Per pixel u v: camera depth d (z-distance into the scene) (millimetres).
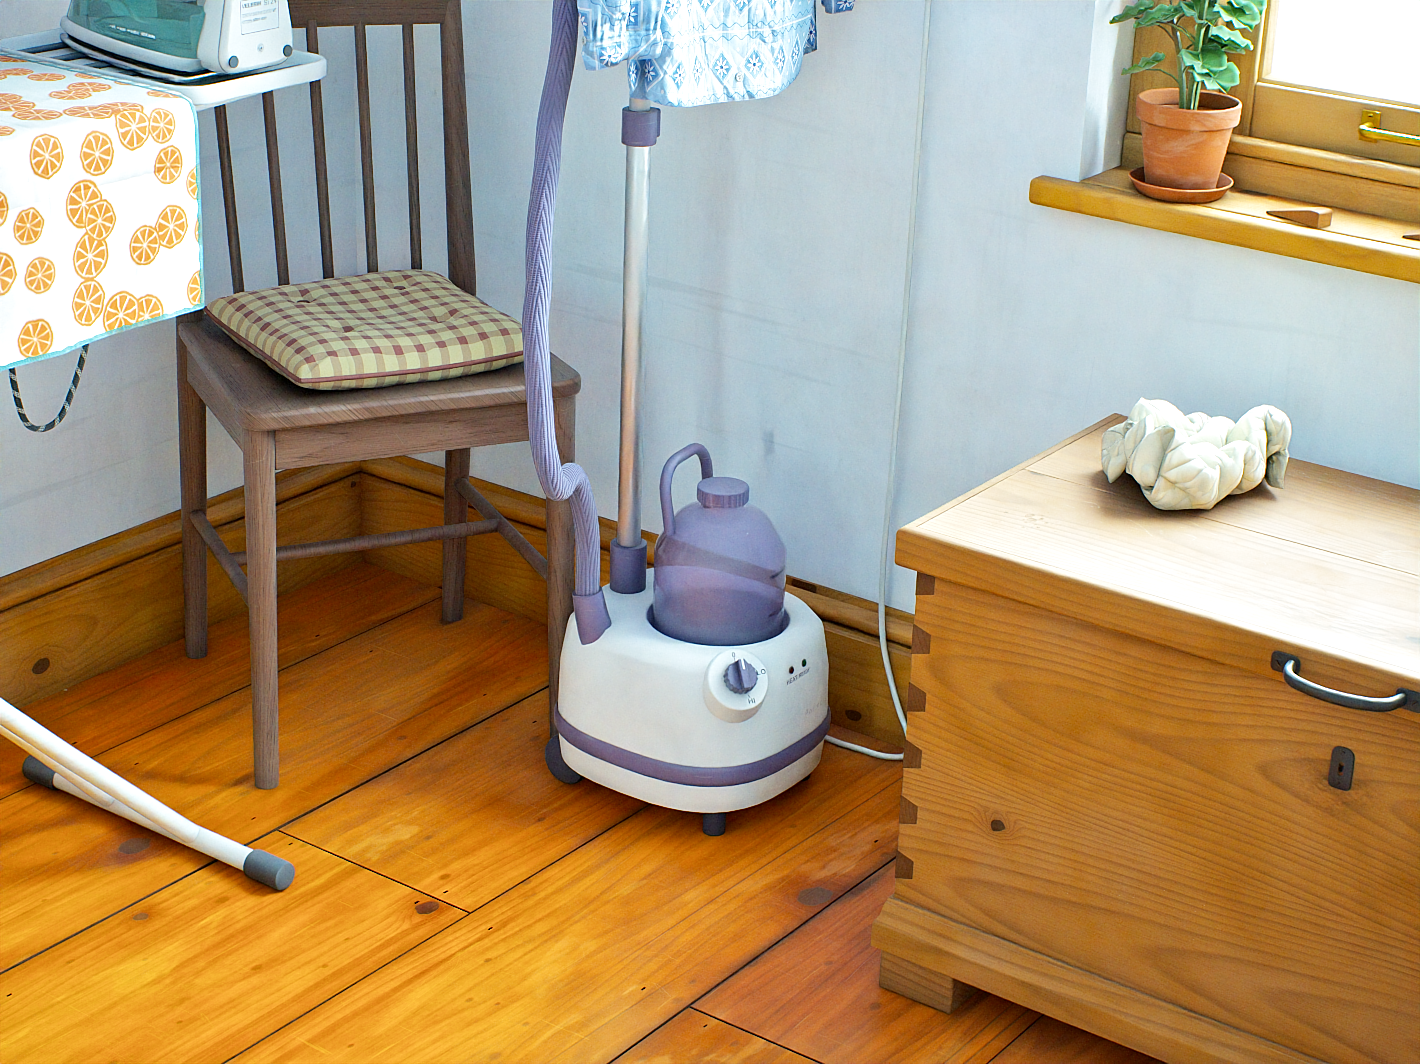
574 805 2956
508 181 3257
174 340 3217
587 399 3284
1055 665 2391
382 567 3563
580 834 2894
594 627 2881
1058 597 2348
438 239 3356
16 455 3055
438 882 2785
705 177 3074
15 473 3060
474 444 2928
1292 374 2699
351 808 2930
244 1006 2549
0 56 2507
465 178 3169
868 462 3053
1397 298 2607
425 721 3138
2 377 3008
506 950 2662
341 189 3395
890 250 2949
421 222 3365
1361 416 2667
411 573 3533
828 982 2627
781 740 2888
